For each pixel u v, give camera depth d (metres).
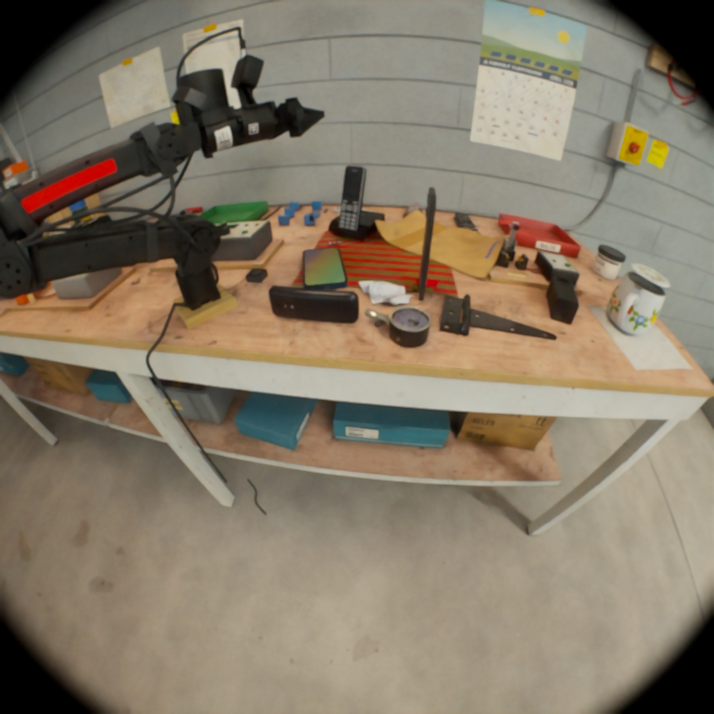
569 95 0.562
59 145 0.758
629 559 0.727
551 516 0.751
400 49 0.577
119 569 0.744
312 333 0.421
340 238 0.683
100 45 0.524
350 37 0.567
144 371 0.471
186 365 0.441
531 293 0.513
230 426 0.967
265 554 0.853
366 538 0.902
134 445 1.126
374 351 0.393
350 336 0.416
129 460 1.070
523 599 0.711
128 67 0.595
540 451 0.875
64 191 0.231
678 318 0.943
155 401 0.581
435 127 0.719
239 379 0.444
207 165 0.853
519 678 0.535
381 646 0.651
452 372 0.373
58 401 1.011
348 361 0.384
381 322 0.407
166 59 0.595
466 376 0.375
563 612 0.655
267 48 0.594
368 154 0.801
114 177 0.265
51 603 0.591
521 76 0.564
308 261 0.566
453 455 0.887
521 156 0.724
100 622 0.598
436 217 0.831
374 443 0.927
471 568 0.808
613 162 0.653
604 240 0.832
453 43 0.543
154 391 0.577
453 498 0.995
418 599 0.750
